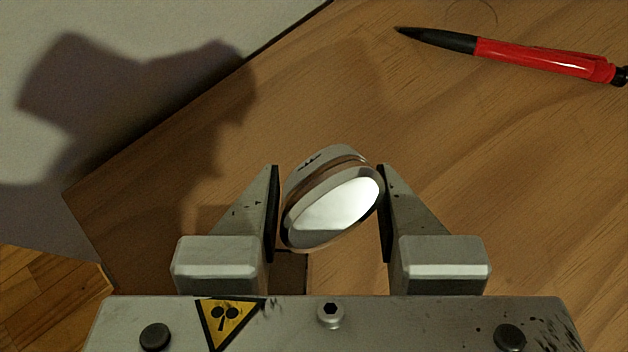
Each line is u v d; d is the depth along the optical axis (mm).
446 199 446
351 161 147
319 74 491
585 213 436
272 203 142
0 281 1269
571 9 499
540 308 101
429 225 126
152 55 424
